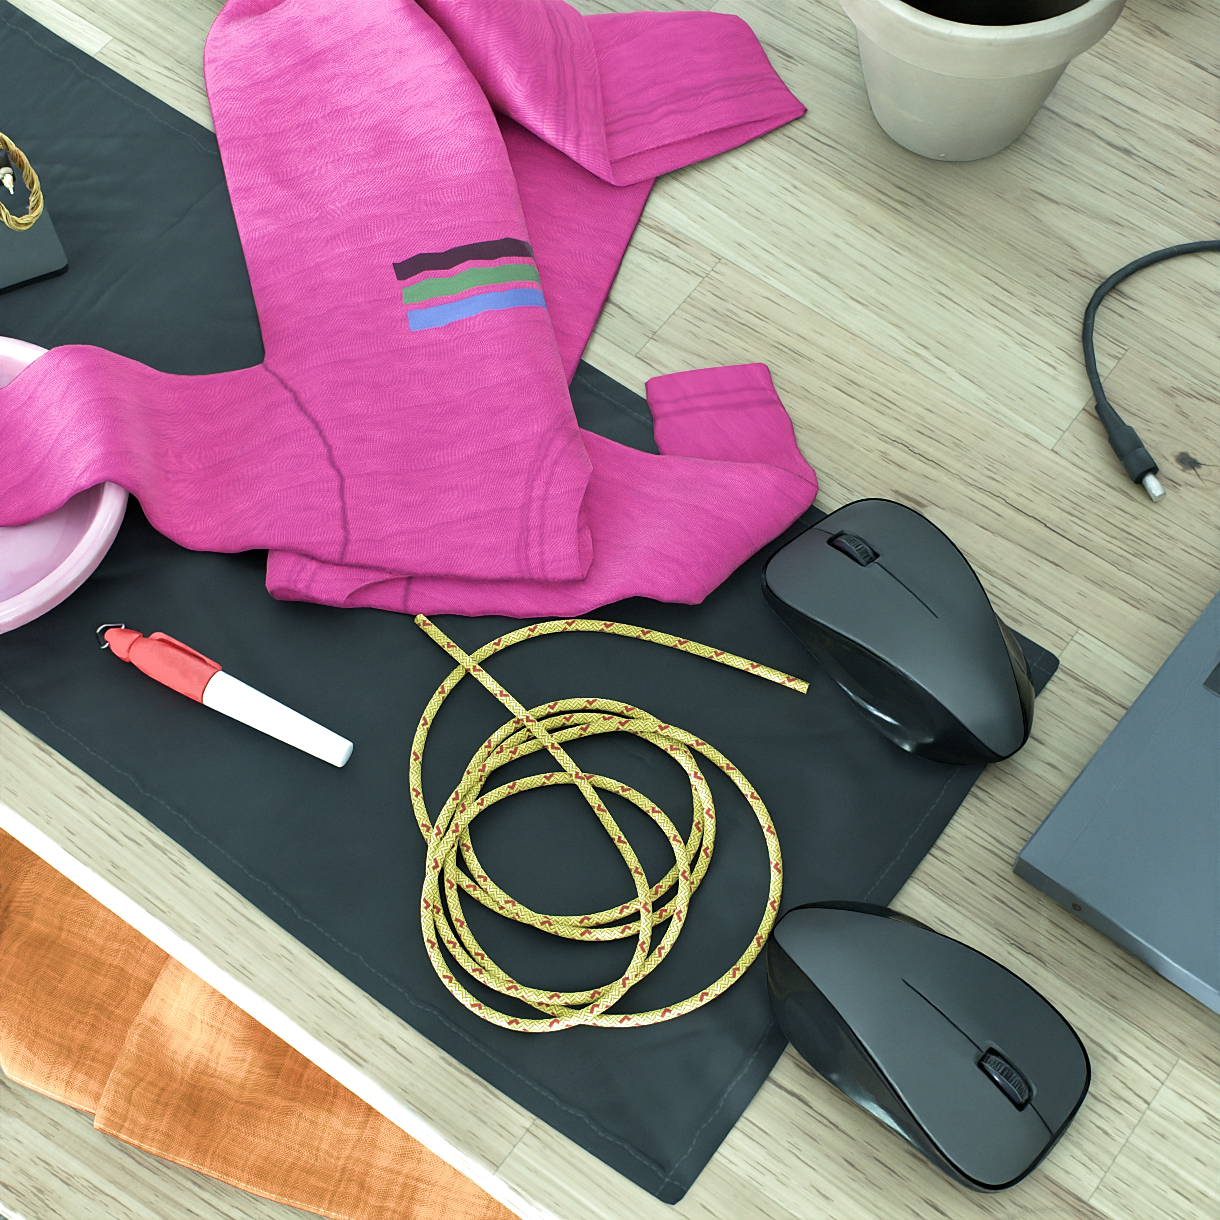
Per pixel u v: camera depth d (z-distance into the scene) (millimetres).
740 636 819
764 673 809
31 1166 1021
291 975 760
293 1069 1037
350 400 846
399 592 822
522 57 904
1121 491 850
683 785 792
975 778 794
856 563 796
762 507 824
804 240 903
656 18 936
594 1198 726
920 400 868
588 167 905
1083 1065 733
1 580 817
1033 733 803
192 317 883
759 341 880
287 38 915
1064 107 936
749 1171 730
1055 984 760
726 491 827
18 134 925
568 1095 741
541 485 833
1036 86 871
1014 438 860
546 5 928
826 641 797
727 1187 728
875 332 883
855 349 879
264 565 832
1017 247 902
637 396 867
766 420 859
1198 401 869
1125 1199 727
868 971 720
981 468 854
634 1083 742
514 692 808
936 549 799
